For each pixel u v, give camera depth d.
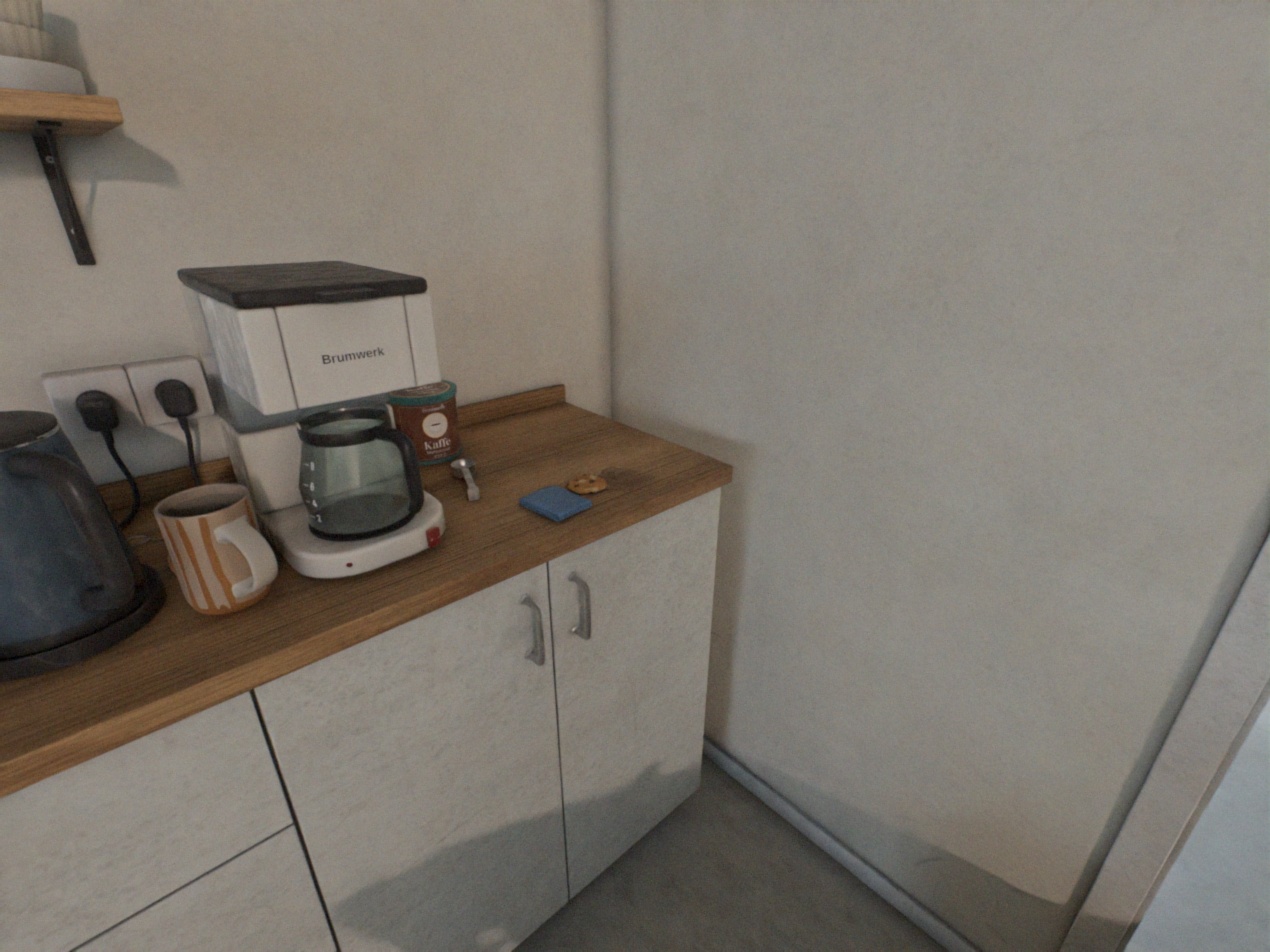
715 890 1.296
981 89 0.777
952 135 0.814
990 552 0.932
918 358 0.929
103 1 0.734
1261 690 0.733
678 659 1.178
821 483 1.120
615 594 0.986
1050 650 0.908
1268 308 0.648
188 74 0.805
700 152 1.109
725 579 1.380
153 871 0.621
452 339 1.169
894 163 0.876
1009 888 1.072
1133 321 0.732
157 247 0.837
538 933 1.216
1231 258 0.657
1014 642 0.944
